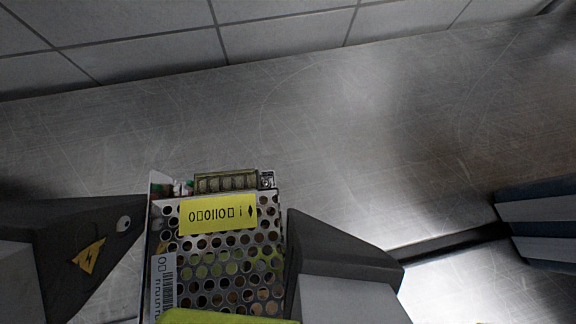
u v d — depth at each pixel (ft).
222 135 0.857
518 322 0.683
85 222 0.196
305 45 1.083
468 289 0.708
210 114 0.884
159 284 0.259
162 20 0.810
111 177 0.792
